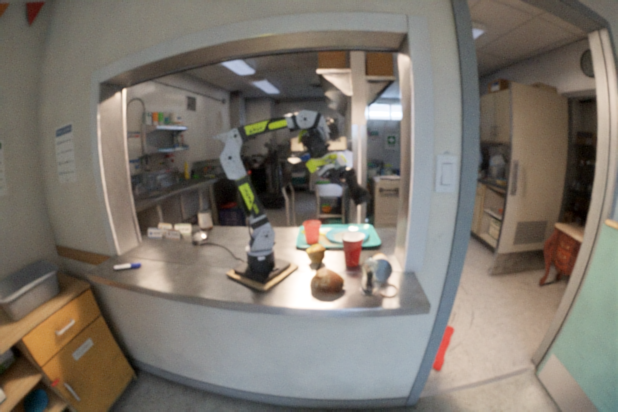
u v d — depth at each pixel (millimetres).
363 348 896
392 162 6721
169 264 835
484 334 1425
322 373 955
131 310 973
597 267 672
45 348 498
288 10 602
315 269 829
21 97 591
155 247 983
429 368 902
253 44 677
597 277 662
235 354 966
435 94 640
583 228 1483
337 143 2146
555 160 1817
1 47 334
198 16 614
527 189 1931
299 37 651
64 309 671
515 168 1893
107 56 656
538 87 1816
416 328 854
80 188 819
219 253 950
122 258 848
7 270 557
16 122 598
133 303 956
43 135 767
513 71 2494
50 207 876
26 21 419
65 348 609
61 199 850
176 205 2412
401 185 819
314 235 1005
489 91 2859
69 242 916
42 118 743
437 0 551
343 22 592
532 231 2032
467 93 617
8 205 600
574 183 2843
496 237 2764
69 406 505
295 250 984
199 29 628
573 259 1374
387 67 2038
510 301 1723
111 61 662
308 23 600
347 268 830
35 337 465
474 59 584
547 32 1350
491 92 2810
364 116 2043
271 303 640
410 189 716
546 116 1717
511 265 2146
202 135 4004
